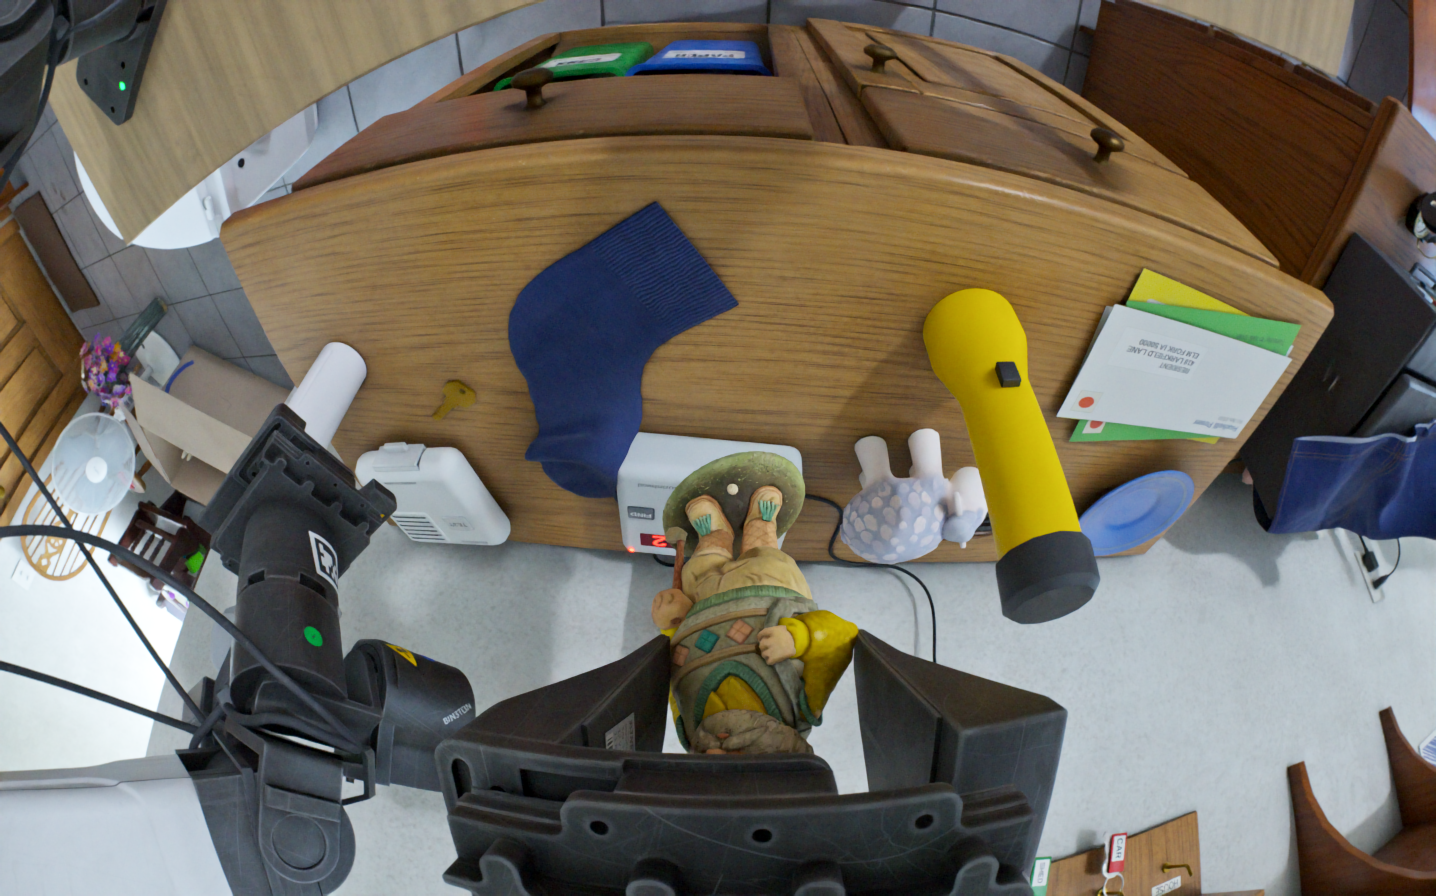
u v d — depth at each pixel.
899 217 0.269
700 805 0.058
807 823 0.056
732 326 0.335
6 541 0.887
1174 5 0.127
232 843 0.099
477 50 0.842
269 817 0.114
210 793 0.101
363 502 0.253
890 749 0.105
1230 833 0.307
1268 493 0.434
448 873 0.053
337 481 0.239
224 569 0.524
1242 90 0.361
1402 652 0.365
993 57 0.695
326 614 0.194
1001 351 0.274
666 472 0.389
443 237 0.287
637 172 0.259
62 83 0.114
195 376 1.424
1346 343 0.297
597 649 0.509
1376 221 0.237
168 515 1.703
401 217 0.274
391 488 0.438
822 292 0.312
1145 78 0.558
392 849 0.354
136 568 1.465
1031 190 0.247
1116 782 0.387
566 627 0.522
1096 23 0.633
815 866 0.053
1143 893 0.289
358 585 0.534
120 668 1.513
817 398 0.378
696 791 0.064
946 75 0.473
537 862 0.058
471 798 0.064
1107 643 0.491
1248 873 0.265
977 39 0.775
